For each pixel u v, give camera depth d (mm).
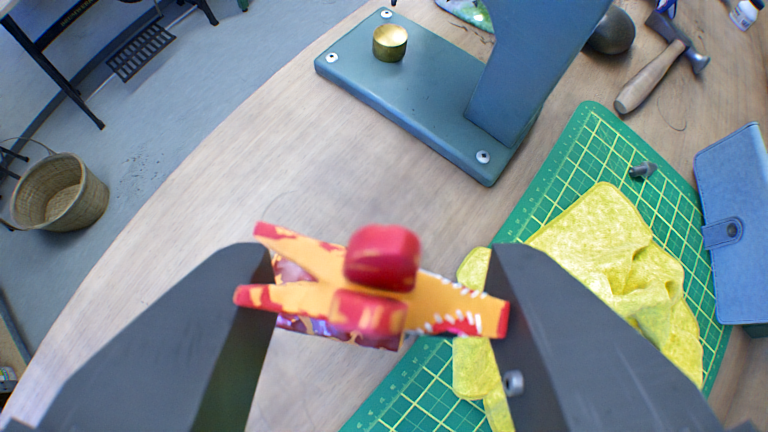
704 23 452
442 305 76
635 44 392
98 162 1249
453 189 298
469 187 300
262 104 318
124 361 58
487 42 361
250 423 226
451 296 77
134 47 1344
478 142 294
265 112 315
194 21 1539
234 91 1388
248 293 76
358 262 53
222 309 75
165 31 1375
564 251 277
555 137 323
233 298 79
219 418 60
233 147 301
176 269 262
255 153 300
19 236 1106
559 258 273
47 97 1260
